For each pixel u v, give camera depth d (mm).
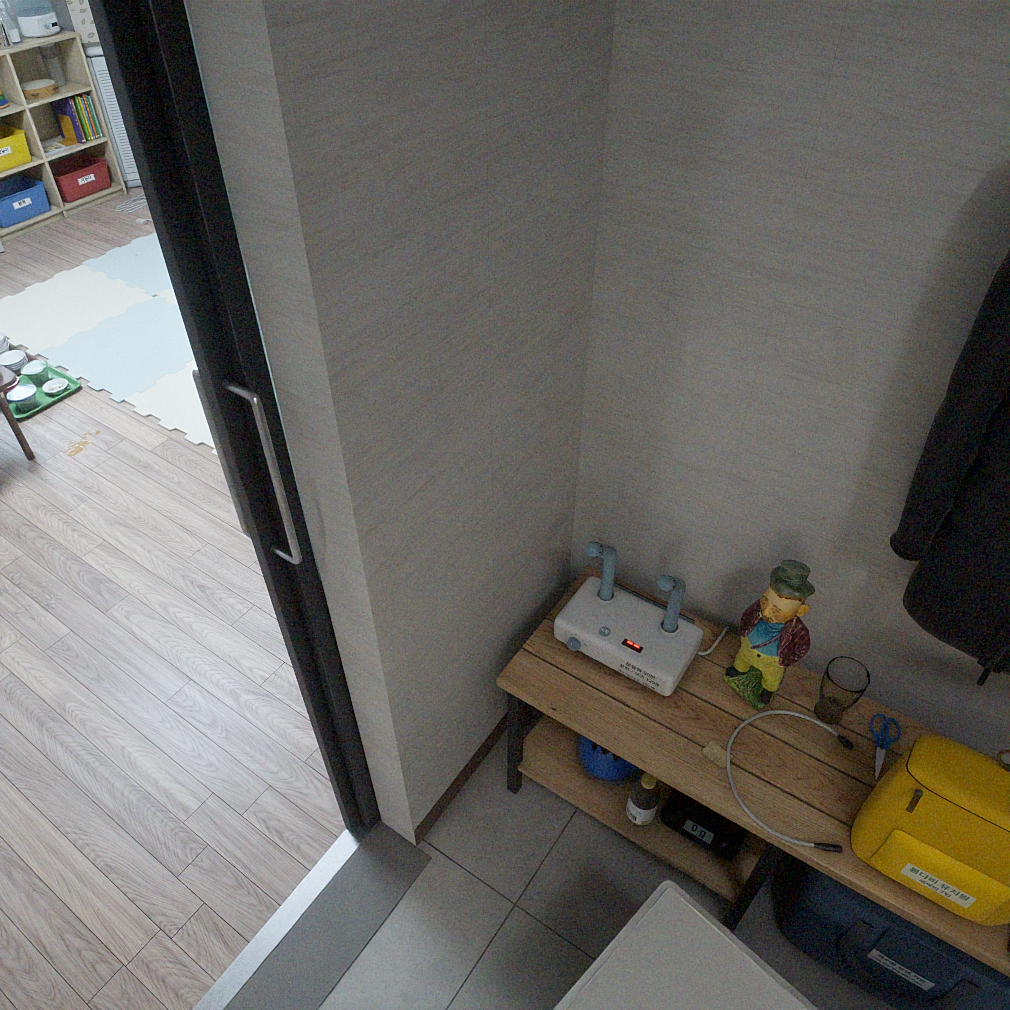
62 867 1657
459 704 1582
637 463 1518
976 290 993
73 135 4147
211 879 1644
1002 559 1034
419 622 1284
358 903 1609
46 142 4185
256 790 1795
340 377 876
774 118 1015
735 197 1108
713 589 1598
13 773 1818
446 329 1016
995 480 997
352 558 1076
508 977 1508
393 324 919
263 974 1506
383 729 1394
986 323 897
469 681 1579
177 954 1533
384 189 815
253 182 743
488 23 846
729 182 1100
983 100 871
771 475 1352
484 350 1118
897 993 1376
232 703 1967
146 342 3225
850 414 1199
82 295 3535
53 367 3071
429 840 1711
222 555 2345
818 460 1279
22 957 1521
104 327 3320
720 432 1362
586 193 1189
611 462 1557
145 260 3791
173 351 3172
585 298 1332
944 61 871
